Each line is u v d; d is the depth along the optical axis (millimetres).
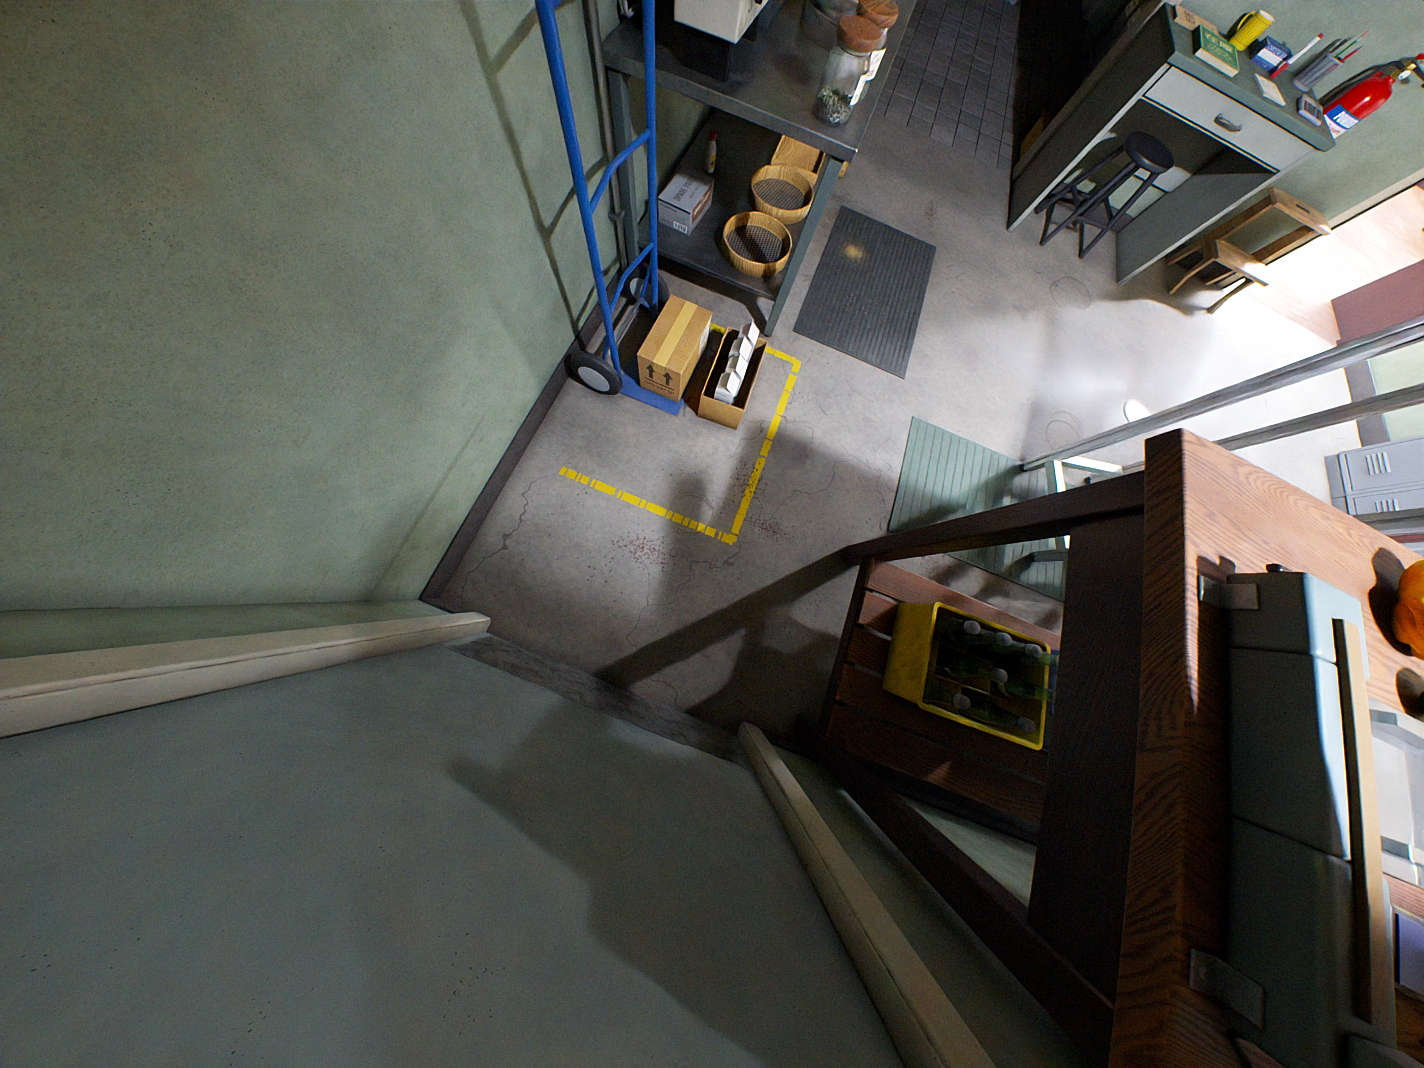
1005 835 1014
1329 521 407
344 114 443
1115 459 1526
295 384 522
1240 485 401
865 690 982
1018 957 387
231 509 504
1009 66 2275
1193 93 1182
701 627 1153
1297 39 1173
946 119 2008
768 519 1267
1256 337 1884
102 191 301
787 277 1174
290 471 562
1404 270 1824
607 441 1268
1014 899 446
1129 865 319
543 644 1088
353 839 312
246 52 344
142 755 298
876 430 1410
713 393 1360
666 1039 260
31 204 270
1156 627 368
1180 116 1252
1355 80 1186
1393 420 1708
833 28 848
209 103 337
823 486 1323
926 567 1294
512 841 383
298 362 514
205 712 372
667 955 326
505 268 823
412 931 263
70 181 283
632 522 1209
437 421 817
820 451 1357
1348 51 1141
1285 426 944
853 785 759
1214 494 392
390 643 684
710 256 1300
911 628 955
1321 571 386
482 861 345
